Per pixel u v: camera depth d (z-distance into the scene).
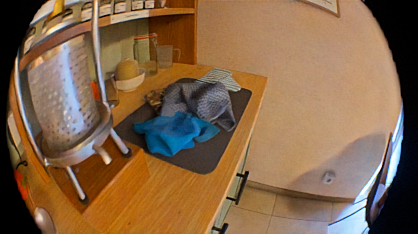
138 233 0.202
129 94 0.568
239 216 1.082
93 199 0.172
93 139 0.162
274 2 0.624
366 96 0.591
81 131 0.161
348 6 0.392
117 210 0.217
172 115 0.438
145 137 0.356
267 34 0.733
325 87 0.724
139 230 0.207
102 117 0.208
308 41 0.655
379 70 0.449
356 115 0.680
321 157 0.920
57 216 0.168
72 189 0.174
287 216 1.031
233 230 0.988
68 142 0.148
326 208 0.998
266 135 1.023
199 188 0.285
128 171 0.235
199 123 0.412
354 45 0.510
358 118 0.679
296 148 0.975
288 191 1.166
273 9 0.648
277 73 0.815
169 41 0.801
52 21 0.091
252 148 1.113
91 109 0.177
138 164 0.256
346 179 0.886
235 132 0.413
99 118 0.203
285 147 1.006
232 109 0.489
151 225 0.219
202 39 0.882
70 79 0.131
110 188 0.200
